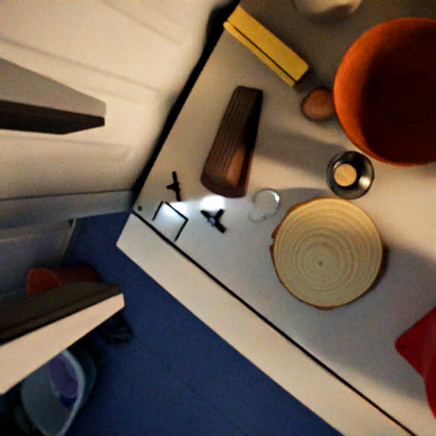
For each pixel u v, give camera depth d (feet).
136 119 1.226
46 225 5.115
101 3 0.819
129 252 1.516
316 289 1.174
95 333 5.800
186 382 5.148
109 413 5.980
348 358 1.190
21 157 0.923
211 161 1.201
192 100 1.304
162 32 1.064
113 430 6.014
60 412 6.121
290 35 1.125
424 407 1.098
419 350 1.069
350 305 1.166
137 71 1.079
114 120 1.138
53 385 6.276
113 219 5.287
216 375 4.910
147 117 1.269
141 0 0.917
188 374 5.110
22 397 5.909
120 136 1.213
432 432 1.095
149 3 0.942
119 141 1.226
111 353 5.711
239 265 1.315
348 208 1.098
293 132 1.169
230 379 4.824
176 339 5.106
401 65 0.964
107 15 0.856
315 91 1.093
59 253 5.601
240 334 1.349
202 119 1.297
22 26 0.699
